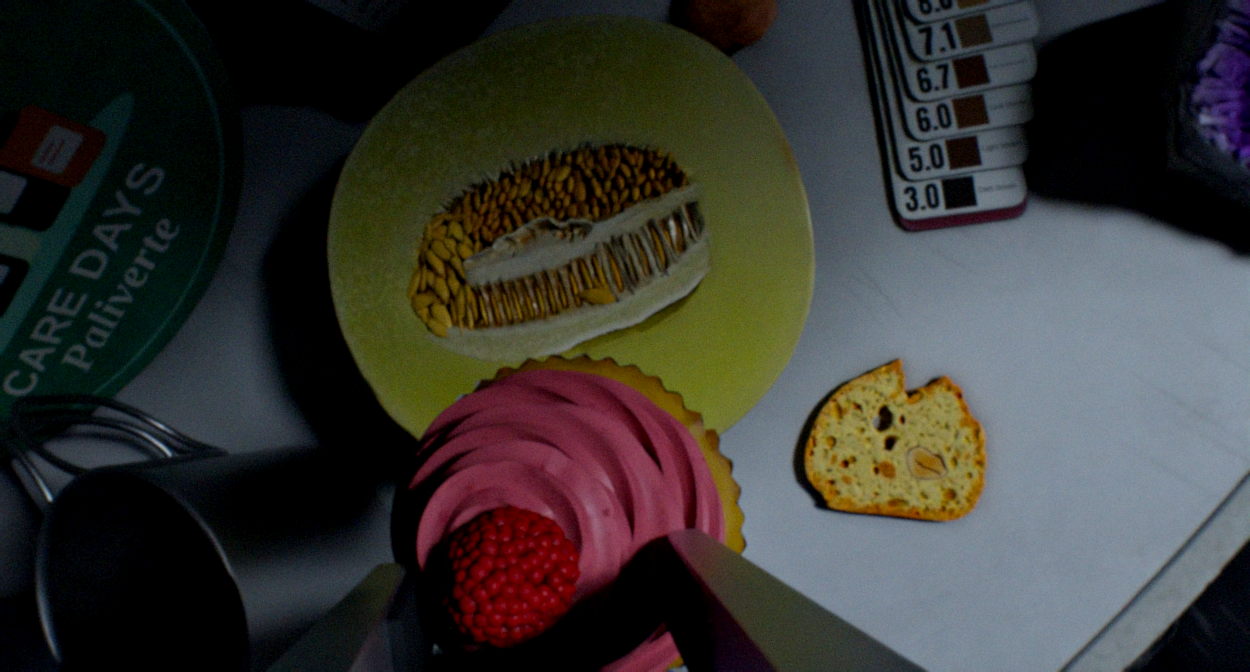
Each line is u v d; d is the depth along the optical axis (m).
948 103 0.318
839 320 0.338
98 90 0.320
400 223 0.314
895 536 0.330
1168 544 0.298
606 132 0.293
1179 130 0.262
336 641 0.113
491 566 0.136
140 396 0.434
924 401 0.323
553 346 0.297
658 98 0.288
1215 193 0.293
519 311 0.301
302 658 0.107
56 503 0.311
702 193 0.283
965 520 0.322
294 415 0.406
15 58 0.289
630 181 0.294
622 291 0.292
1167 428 0.300
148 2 0.310
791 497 0.342
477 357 0.305
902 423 0.327
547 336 0.298
